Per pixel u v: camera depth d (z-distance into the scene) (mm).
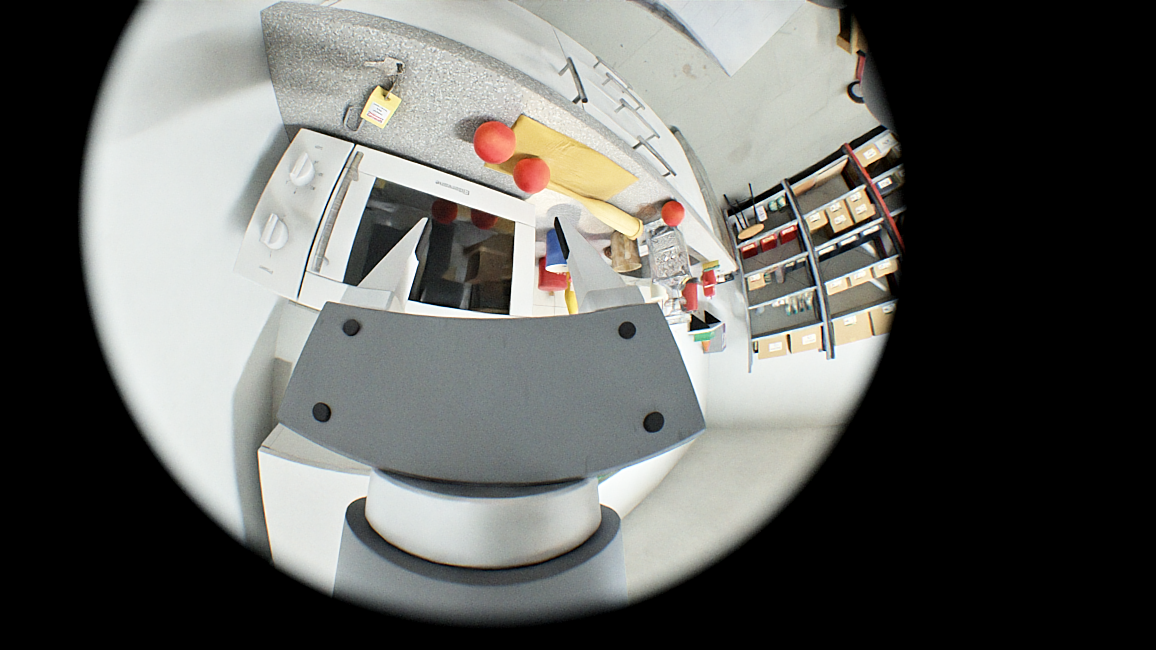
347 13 161
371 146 344
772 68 458
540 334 62
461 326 66
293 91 224
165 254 76
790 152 817
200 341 116
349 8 221
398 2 282
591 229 552
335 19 150
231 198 203
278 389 330
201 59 69
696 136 1128
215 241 173
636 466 684
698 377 1368
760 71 524
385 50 194
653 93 968
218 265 181
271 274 194
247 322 260
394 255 113
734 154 1127
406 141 333
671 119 1082
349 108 254
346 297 85
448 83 239
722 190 1541
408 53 201
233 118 161
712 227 805
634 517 419
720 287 1876
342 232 264
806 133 591
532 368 53
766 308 1194
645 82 925
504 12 485
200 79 79
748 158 1097
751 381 992
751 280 1334
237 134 181
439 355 57
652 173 350
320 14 142
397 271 103
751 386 961
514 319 67
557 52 498
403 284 102
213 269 169
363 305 82
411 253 115
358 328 62
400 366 53
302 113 265
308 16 134
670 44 683
